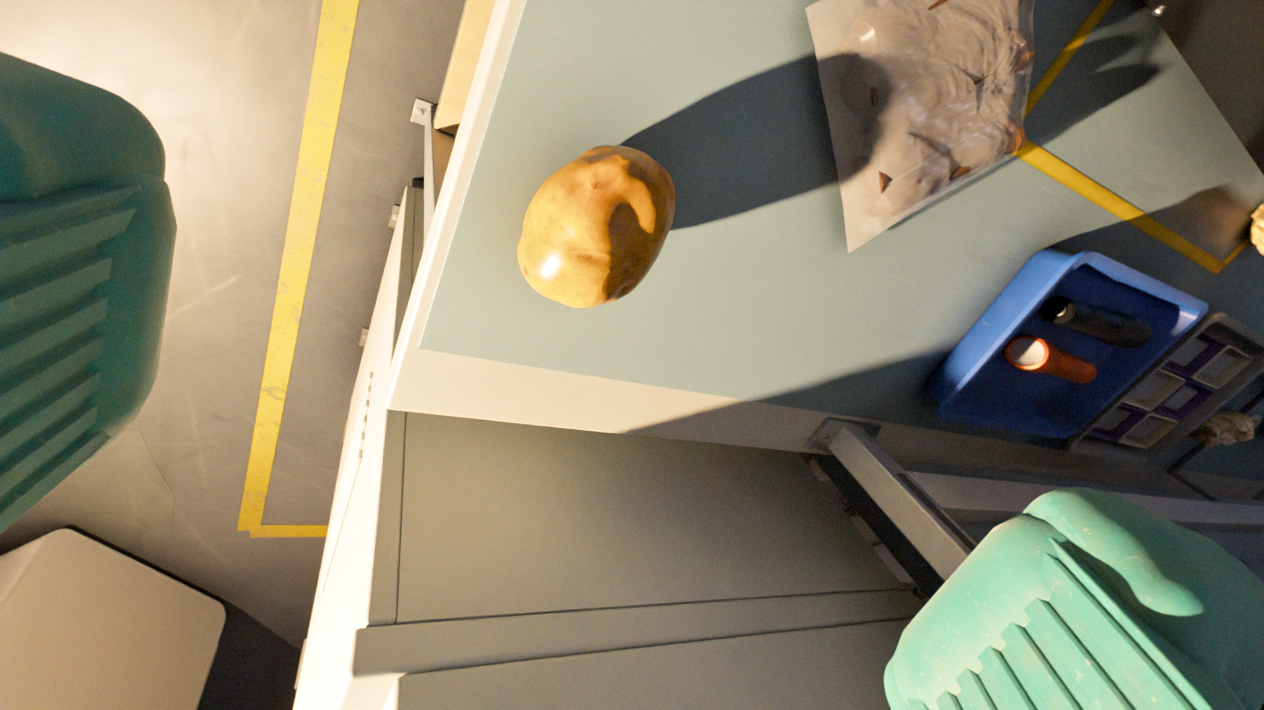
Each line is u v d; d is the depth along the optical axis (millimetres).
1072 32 328
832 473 692
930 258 402
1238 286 565
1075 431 564
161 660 1253
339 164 961
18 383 50
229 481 1267
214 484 1259
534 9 236
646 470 512
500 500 408
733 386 415
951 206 379
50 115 51
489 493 410
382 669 280
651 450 543
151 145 61
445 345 317
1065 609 67
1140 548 66
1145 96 375
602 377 369
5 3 738
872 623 456
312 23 840
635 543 425
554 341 340
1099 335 484
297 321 1098
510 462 448
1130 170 414
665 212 238
